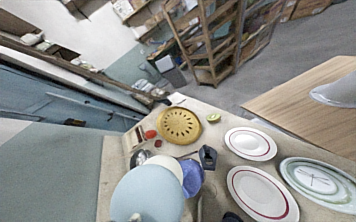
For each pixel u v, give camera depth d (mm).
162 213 75
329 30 1200
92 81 1319
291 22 1664
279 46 1443
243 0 838
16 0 1094
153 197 80
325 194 146
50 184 226
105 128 662
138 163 343
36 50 811
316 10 1463
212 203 204
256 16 1183
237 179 203
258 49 1480
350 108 222
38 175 228
